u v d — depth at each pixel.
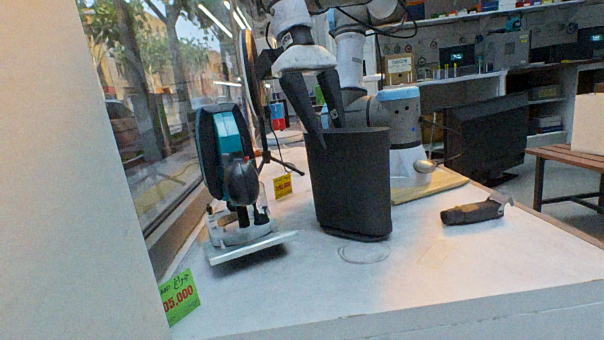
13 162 0.170
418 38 3.678
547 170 2.694
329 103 0.511
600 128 1.526
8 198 0.164
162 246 0.474
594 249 0.387
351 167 0.459
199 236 0.580
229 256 0.412
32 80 0.190
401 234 0.487
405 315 0.334
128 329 0.251
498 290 0.339
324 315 0.337
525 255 0.393
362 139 0.435
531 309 0.341
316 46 0.489
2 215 0.160
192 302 0.372
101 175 0.244
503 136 2.464
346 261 0.433
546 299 0.338
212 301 0.386
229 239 0.465
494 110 2.366
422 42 3.692
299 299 0.368
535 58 3.552
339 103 0.507
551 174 2.591
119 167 0.270
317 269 0.424
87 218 0.222
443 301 0.334
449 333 0.342
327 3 0.533
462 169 2.280
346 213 0.490
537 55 3.517
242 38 0.724
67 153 0.211
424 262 0.407
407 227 0.507
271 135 1.557
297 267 0.435
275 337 0.332
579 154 1.600
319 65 0.487
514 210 0.516
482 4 3.397
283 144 1.433
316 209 0.535
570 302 0.341
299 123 2.329
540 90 3.364
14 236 0.165
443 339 0.344
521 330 0.346
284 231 0.454
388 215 0.460
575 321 0.347
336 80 0.512
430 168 0.615
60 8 0.224
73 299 0.199
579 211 1.927
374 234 0.470
